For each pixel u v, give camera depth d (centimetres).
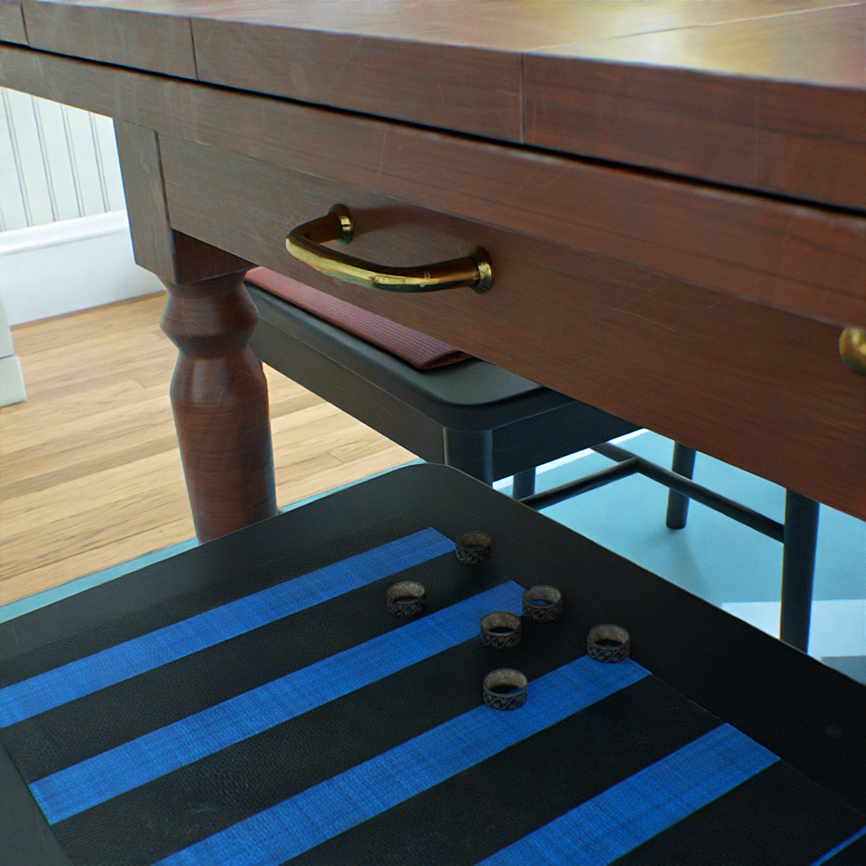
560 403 86.6
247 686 54.0
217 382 83.1
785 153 24.4
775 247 25.3
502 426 84.4
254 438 85.7
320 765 48.8
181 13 46.0
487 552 63.0
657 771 47.5
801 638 117.3
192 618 59.4
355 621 58.5
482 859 43.6
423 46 33.4
